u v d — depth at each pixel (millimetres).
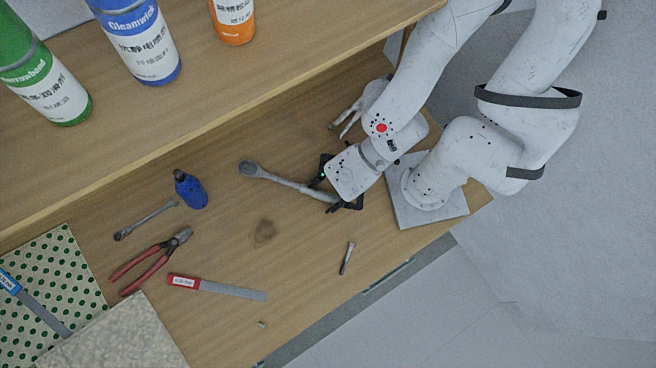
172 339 898
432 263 1862
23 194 505
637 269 1076
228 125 1013
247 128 1060
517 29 1013
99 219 963
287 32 605
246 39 585
